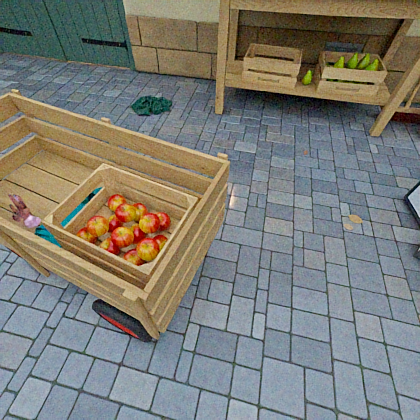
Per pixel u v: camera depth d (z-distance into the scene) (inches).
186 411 34.46
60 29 95.65
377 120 71.62
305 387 36.29
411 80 61.81
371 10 54.56
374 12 54.69
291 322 41.82
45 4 90.52
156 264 27.49
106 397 35.45
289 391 35.92
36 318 41.81
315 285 45.75
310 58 82.44
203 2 78.53
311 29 77.30
